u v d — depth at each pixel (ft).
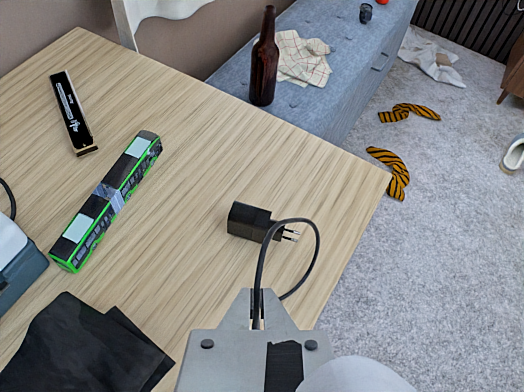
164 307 1.401
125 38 2.220
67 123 1.738
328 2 4.426
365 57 3.922
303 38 3.990
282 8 4.911
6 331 1.303
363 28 4.171
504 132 5.587
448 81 6.011
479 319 3.990
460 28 6.545
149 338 1.333
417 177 4.979
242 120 1.920
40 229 1.529
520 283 4.249
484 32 6.333
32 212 1.568
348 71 3.751
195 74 3.910
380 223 4.564
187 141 1.826
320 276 1.508
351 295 4.063
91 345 1.265
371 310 3.986
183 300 1.421
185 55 3.586
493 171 5.143
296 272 1.511
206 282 1.465
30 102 1.906
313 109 3.420
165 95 1.983
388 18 4.358
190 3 2.602
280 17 4.200
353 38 4.112
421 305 4.044
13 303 1.333
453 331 3.906
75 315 1.318
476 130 5.554
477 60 6.540
